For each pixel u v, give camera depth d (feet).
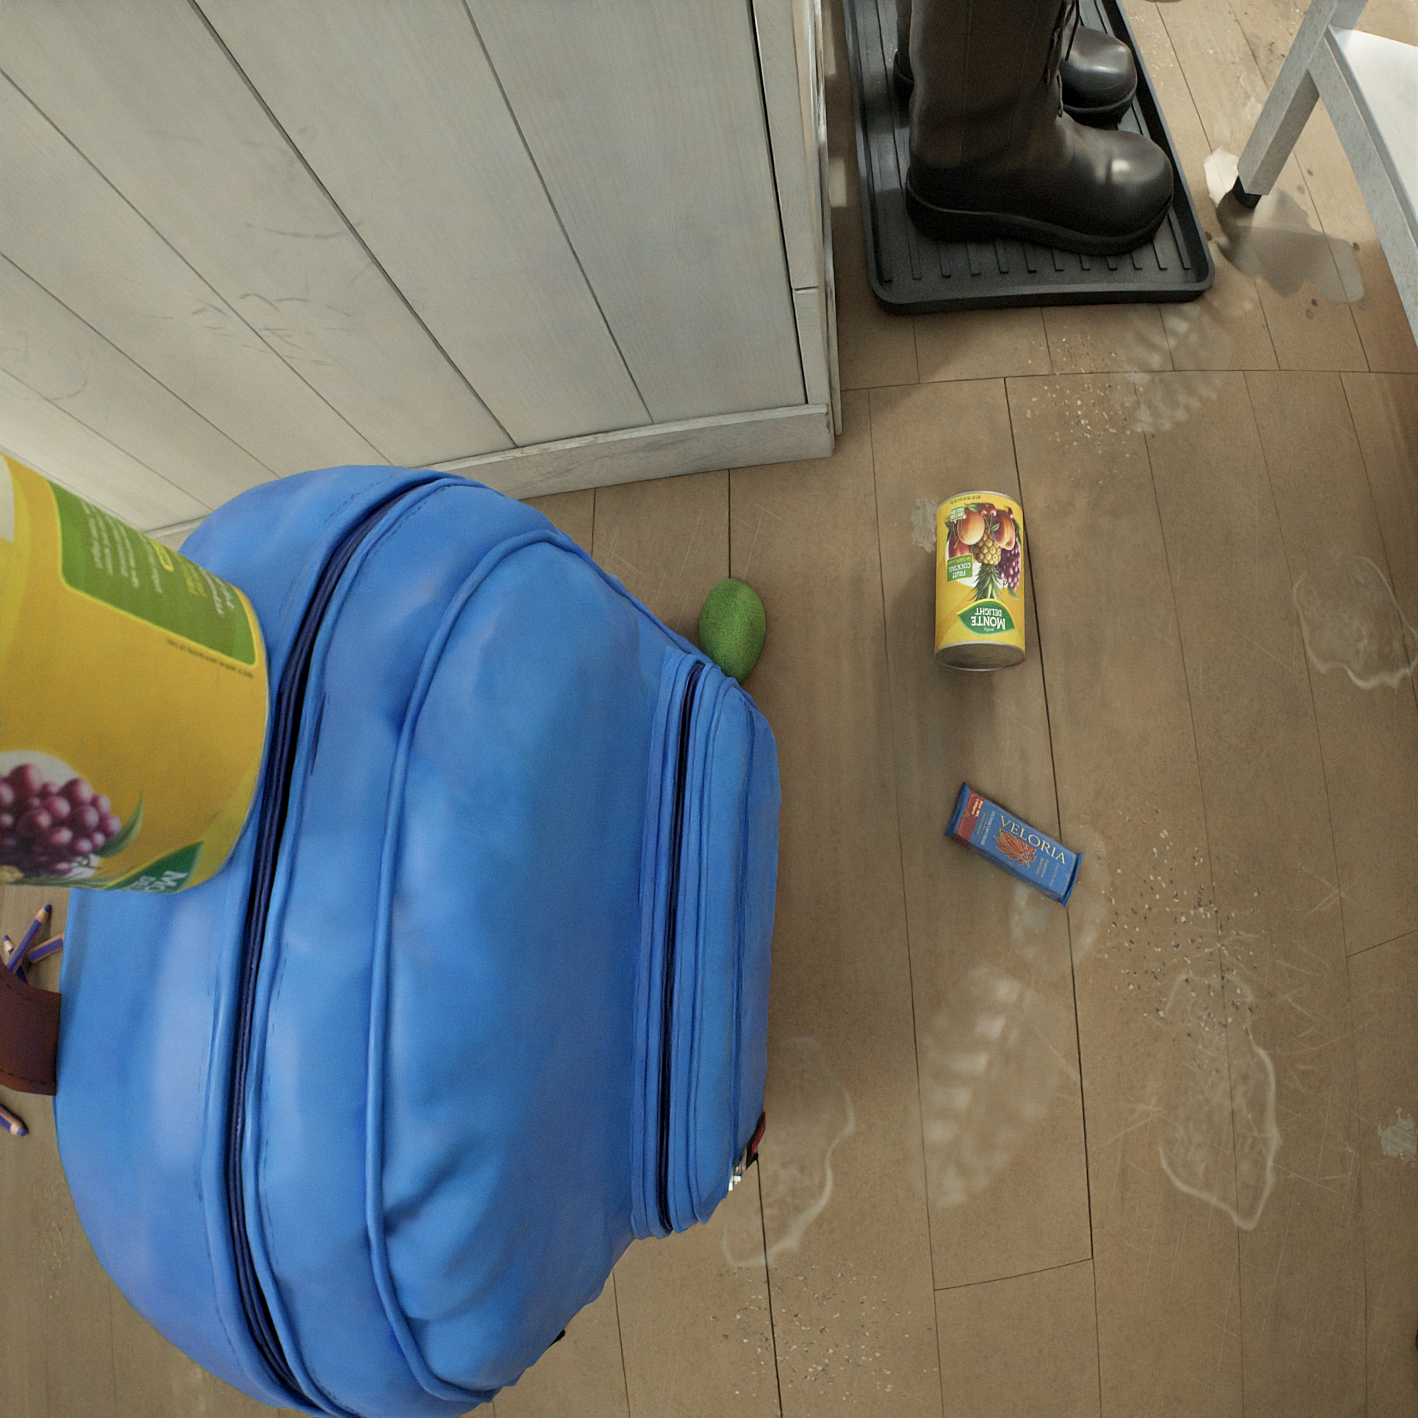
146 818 0.350
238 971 0.426
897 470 2.110
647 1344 1.482
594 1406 1.421
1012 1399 1.463
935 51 1.692
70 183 0.761
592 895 0.771
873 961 1.769
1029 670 1.967
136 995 0.396
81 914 0.416
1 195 0.709
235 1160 0.380
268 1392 0.371
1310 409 2.207
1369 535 2.094
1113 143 2.183
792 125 1.129
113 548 0.337
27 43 0.559
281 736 0.490
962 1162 1.638
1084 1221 1.594
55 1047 0.383
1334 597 2.036
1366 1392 1.412
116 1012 0.396
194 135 0.807
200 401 1.356
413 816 0.542
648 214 1.258
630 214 1.249
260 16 0.707
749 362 1.715
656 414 1.848
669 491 2.085
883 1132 1.657
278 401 1.451
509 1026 0.573
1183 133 2.517
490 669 0.619
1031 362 2.213
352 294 1.234
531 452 1.858
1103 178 2.102
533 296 1.386
